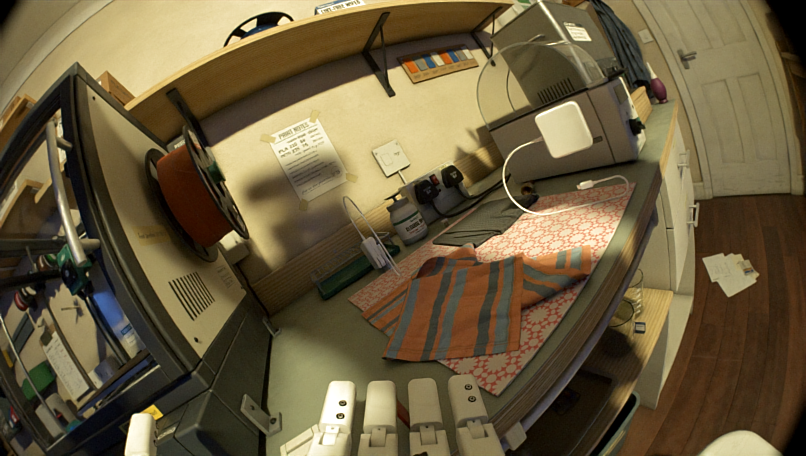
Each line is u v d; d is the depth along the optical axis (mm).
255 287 617
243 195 623
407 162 774
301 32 477
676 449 318
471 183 847
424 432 93
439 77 832
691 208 483
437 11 634
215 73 435
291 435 186
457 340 203
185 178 266
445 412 149
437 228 578
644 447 421
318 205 695
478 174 858
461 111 862
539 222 323
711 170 912
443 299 252
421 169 804
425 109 810
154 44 474
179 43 512
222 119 592
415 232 559
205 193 281
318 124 689
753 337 299
